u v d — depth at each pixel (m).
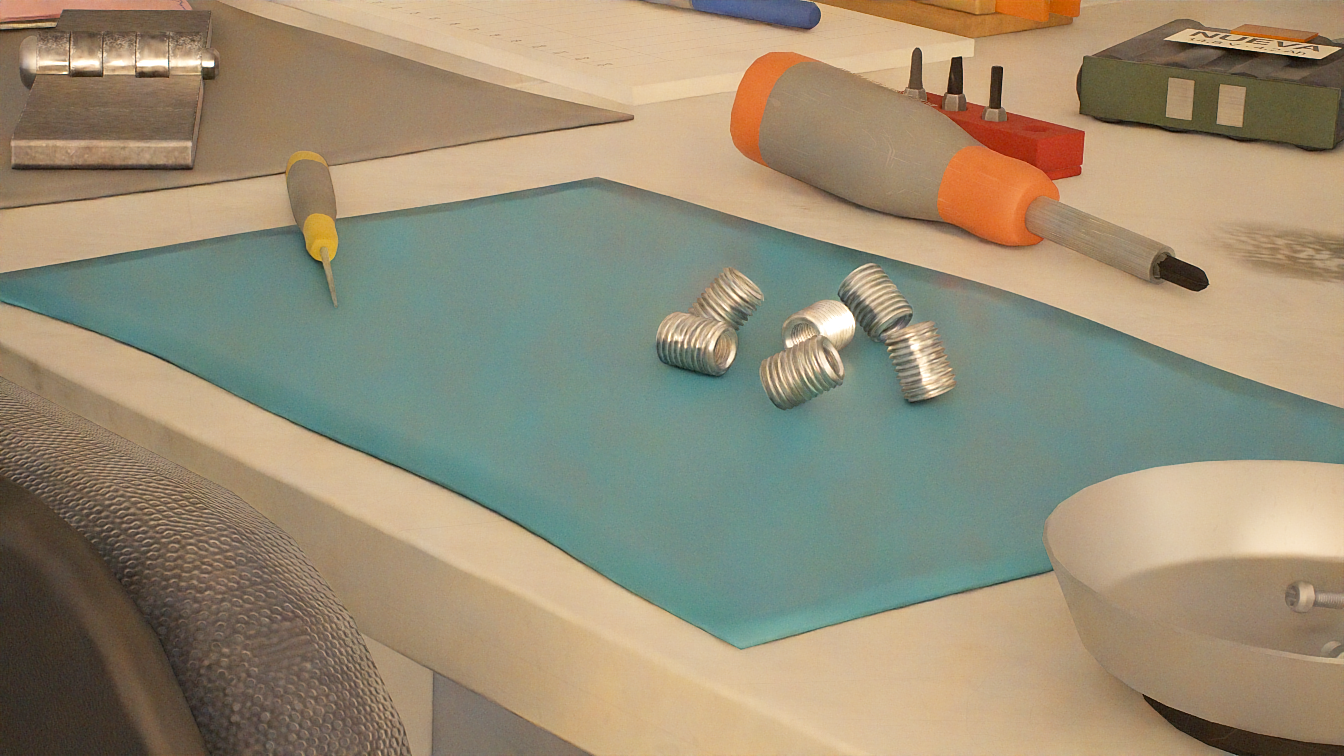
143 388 0.640
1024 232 0.768
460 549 0.554
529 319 0.692
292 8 1.061
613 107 0.921
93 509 0.371
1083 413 0.637
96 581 0.344
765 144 0.816
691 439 0.613
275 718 0.352
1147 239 0.743
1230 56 0.919
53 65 0.893
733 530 0.563
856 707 0.490
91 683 0.341
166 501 0.372
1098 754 0.475
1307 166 0.872
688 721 0.505
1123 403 0.645
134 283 0.711
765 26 1.023
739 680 0.499
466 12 1.031
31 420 0.398
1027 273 0.750
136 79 0.891
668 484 0.586
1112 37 1.055
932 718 0.487
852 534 0.562
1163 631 0.458
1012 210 0.763
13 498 0.356
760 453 0.606
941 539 0.561
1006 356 0.675
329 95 0.917
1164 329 0.706
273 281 0.716
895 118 0.788
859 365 0.665
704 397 0.640
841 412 0.633
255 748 0.350
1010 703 0.493
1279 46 0.926
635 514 0.569
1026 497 0.585
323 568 0.584
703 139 0.883
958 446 0.614
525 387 0.643
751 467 0.597
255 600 0.360
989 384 0.655
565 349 0.670
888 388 0.650
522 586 0.537
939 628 0.524
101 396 0.639
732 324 0.671
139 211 0.783
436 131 0.874
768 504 0.577
